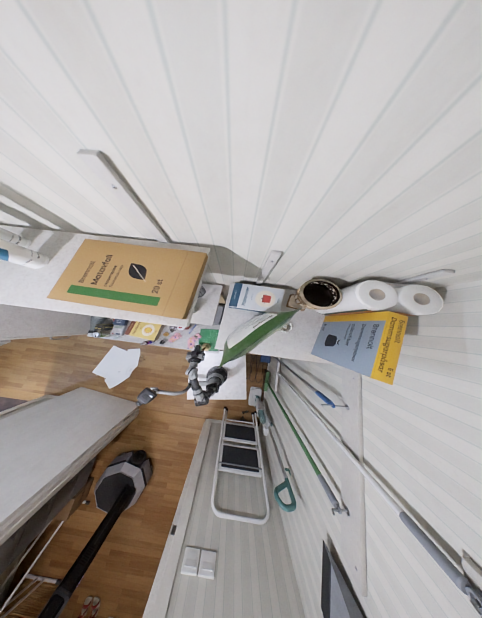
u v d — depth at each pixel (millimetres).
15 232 349
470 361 342
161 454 1717
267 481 1166
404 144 131
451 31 82
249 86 110
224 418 1670
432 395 392
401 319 329
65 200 258
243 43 94
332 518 600
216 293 658
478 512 294
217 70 105
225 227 277
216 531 852
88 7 88
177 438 1760
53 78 118
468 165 140
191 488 1045
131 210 248
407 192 172
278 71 102
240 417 1820
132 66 108
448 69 94
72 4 88
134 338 1232
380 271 373
